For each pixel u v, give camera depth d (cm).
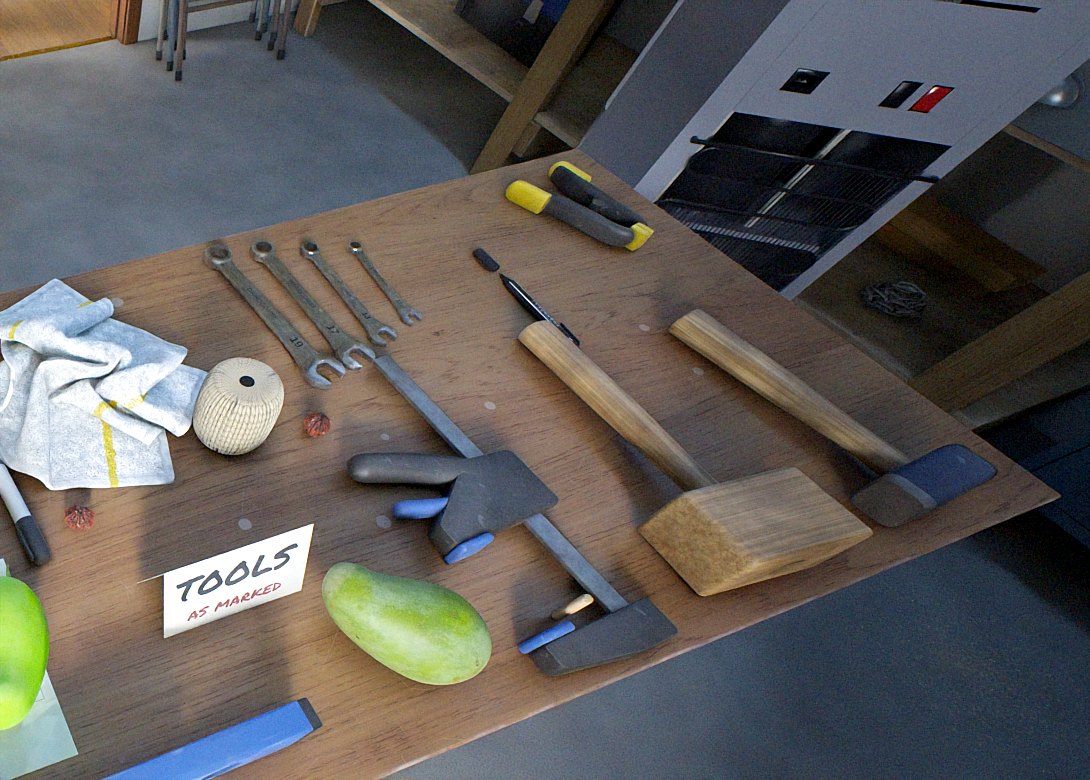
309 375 69.1
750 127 94.7
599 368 66.2
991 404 131.3
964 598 134.6
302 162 215.4
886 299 143.0
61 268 190.7
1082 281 112.8
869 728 121.9
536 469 63.6
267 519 61.2
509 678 53.3
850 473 62.8
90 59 251.7
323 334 72.8
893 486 58.0
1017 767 118.1
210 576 52.7
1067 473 126.0
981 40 78.3
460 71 243.0
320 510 61.6
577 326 73.3
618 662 53.8
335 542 59.9
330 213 84.1
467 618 48.8
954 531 59.4
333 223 83.1
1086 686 125.2
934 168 88.4
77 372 64.7
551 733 122.3
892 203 92.7
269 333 73.4
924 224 149.1
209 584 53.2
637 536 59.7
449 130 223.6
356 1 272.6
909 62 81.7
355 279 77.7
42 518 61.6
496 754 120.6
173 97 236.9
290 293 76.0
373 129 224.6
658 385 68.7
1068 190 143.0
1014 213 150.3
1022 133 113.3
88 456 64.7
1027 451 152.9
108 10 272.0
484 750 120.9
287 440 65.8
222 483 63.3
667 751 120.4
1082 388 138.0
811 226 97.4
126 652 54.9
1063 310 115.4
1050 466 127.6
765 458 63.8
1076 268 145.0
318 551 59.4
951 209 158.5
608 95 191.3
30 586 58.1
